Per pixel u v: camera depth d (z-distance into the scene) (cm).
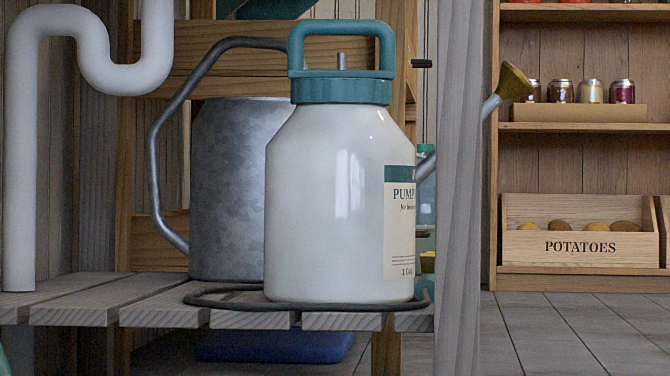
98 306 164.7
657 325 341.3
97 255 227.1
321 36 241.1
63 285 196.4
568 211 470.4
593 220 469.8
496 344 297.4
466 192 155.9
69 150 230.3
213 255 205.9
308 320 161.7
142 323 162.9
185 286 197.2
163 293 184.8
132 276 215.3
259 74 241.8
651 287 439.9
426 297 166.1
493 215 441.2
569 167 472.5
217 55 213.6
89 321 163.3
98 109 227.1
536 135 473.3
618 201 469.3
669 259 438.8
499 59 474.1
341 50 240.8
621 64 471.4
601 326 337.4
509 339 307.2
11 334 183.4
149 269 243.0
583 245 440.5
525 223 450.2
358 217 164.9
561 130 449.4
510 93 210.1
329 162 164.8
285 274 167.0
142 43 183.2
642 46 470.9
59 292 184.5
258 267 203.8
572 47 472.5
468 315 155.9
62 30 183.6
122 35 239.5
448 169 156.1
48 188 218.7
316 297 165.1
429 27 477.7
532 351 285.9
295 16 403.3
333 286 164.7
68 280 206.0
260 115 204.6
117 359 239.6
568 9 440.1
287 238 166.8
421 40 477.9
